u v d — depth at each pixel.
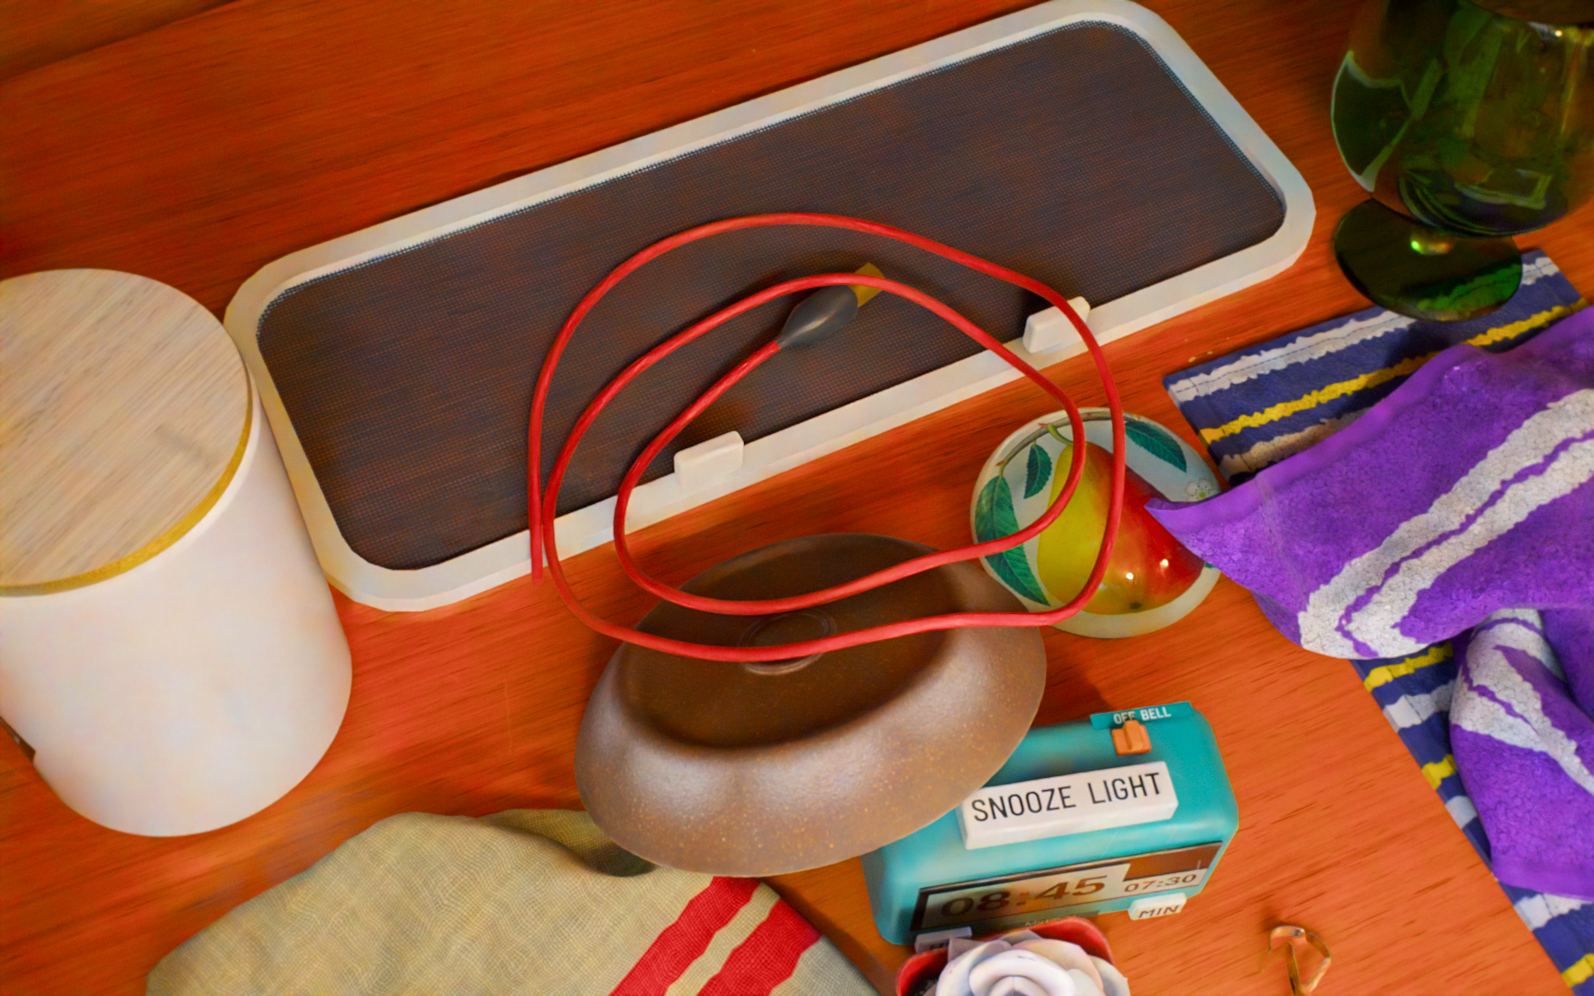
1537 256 0.709
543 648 0.602
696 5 0.773
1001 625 0.528
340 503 0.629
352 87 0.738
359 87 0.738
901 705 0.502
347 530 0.623
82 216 0.695
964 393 0.662
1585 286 0.708
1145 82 0.759
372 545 0.616
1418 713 0.597
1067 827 0.503
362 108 0.732
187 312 0.481
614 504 0.624
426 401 0.654
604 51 0.756
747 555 0.583
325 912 0.526
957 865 0.502
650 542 0.626
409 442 0.644
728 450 0.620
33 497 0.448
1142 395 0.670
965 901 0.514
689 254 0.697
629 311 0.681
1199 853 0.517
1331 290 0.701
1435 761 0.588
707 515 0.633
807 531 0.631
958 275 0.697
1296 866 0.571
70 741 0.503
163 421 0.462
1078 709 0.598
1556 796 0.566
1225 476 0.650
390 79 0.742
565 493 0.635
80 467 0.453
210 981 0.518
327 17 0.760
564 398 0.653
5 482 0.450
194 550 0.455
